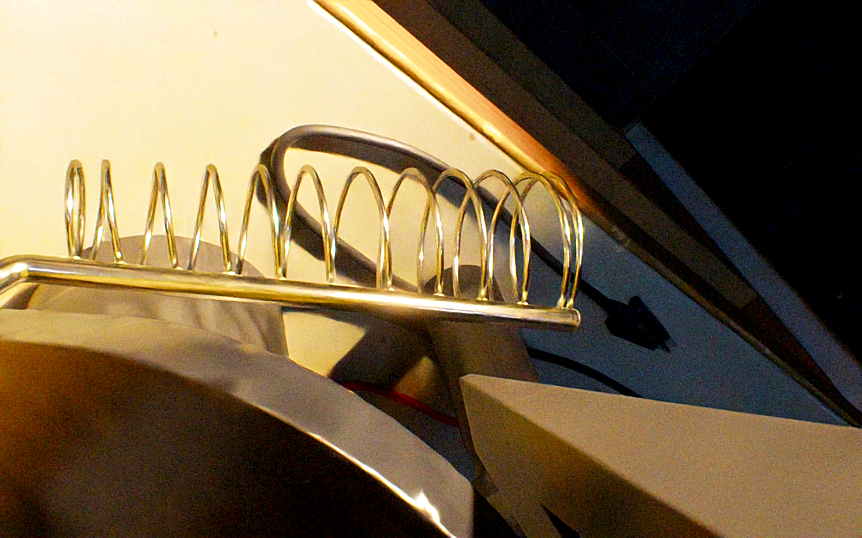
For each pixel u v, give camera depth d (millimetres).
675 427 60
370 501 59
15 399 68
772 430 56
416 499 59
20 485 75
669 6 1167
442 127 226
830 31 1044
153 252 208
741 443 55
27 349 64
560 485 67
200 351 64
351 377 288
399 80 213
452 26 627
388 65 210
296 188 159
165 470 66
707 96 1141
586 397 72
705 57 1234
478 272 257
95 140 204
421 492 60
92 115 199
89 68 191
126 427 65
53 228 217
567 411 70
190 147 211
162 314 190
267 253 241
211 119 208
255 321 209
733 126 1103
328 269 142
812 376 398
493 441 83
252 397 59
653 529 53
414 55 220
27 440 71
